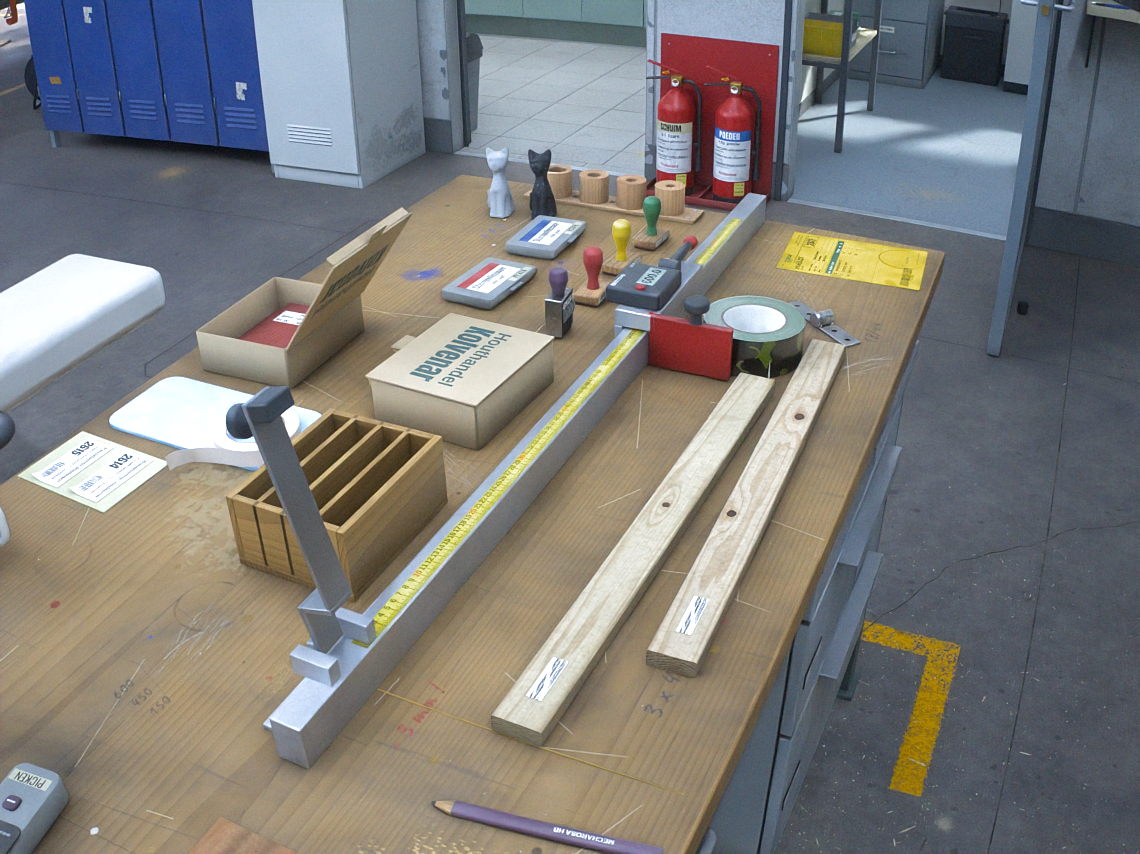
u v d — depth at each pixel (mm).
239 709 898
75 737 865
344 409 1303
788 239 1712
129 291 598
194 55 4598
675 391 1324
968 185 4522
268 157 4948
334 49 4231
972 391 3078
